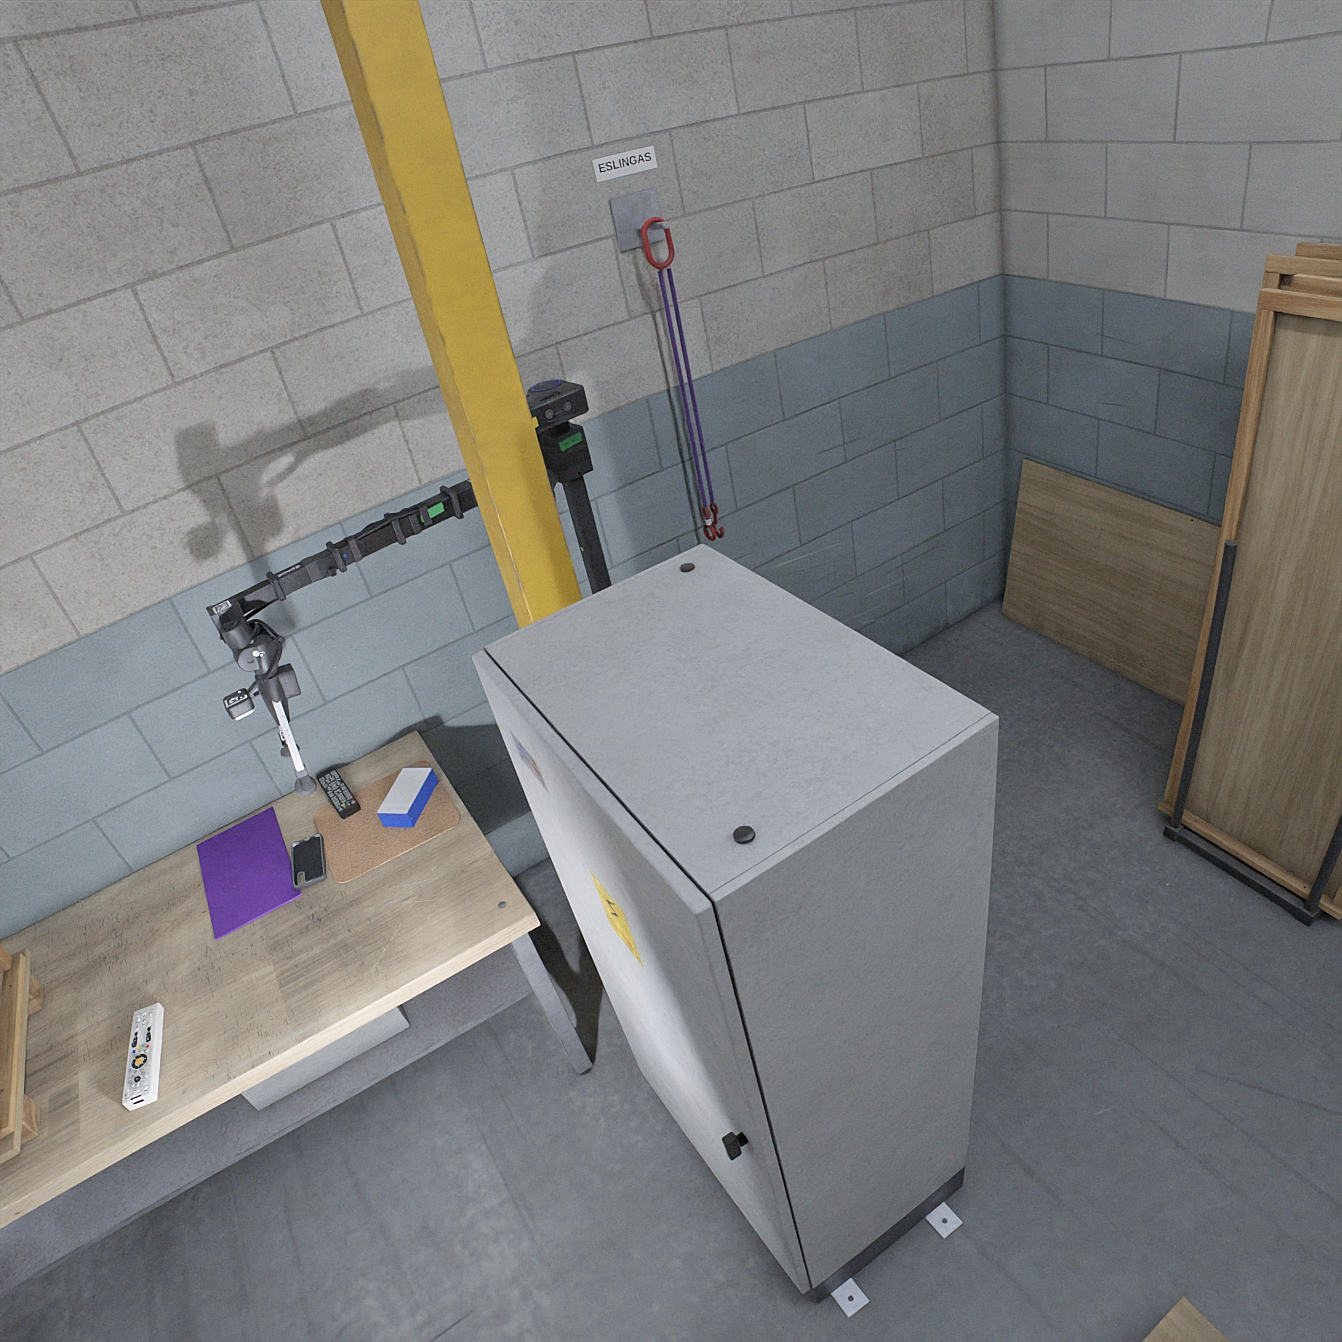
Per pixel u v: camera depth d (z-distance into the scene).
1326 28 1.631
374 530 1.621
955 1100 1.411
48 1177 1.350
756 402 2.369
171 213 1.484
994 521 3.122
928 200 2.377
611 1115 1.951
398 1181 1.888
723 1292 1.595
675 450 2.300
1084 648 2.945
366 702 2.131
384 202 1.180
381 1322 1.636
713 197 2.045
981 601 3.275
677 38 1.826
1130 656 2.788
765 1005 0.952
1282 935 1.963
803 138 2.096
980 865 1.080
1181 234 2.092
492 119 1.710
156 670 1.821
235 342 1.642
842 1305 1.532
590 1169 1.851
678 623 1.224
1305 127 1.738
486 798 2.447
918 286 2.491
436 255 1.174
